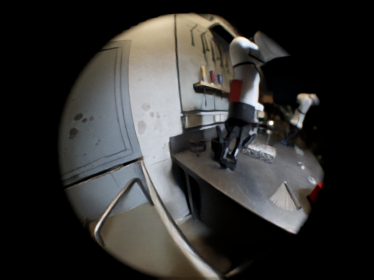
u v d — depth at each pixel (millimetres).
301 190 106
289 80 3379
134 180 244
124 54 146
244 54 102
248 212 147
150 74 270
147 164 393
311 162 169
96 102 155
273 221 86
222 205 353
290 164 219
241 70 133
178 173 535
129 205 292
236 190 191
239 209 170
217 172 269
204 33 247
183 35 226
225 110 656
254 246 200
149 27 126
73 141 119
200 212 638
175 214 653
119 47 114
